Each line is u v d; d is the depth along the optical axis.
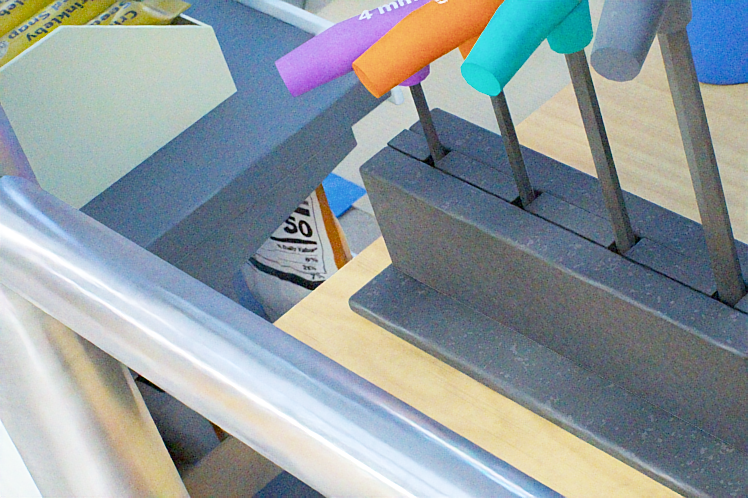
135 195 1.110
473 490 0.530
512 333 0.837
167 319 0.613
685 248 0.764
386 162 0.849
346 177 2.239
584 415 0.793
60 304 0.648
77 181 1.107
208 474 1.228
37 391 0.735
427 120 0.831
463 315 0.852
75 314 0.643
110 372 0.751
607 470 0.781
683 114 0.689
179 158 1.124
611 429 0.784
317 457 0.564
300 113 1.125
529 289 0.804
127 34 1.096
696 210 0.874
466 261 0.829
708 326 0.731
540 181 0.814
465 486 0.532
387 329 0.865
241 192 1.105
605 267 0.768
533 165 0.823
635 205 0.789
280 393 0.577
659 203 0.884
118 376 0.756
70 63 1.079
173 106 1.131
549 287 0.791
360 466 0.553
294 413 0.571
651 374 0.773
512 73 0.687
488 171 0.827
